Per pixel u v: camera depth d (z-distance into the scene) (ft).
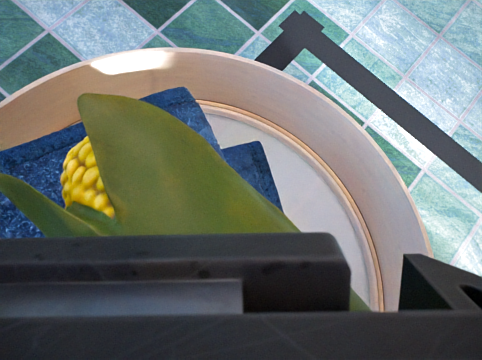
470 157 1.211
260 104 1.061
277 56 1.212
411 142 1.198
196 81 1.018
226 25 1.218
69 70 0.852
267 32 1.230
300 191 1.113
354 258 1.084
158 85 1.025
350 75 1.229
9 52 1.105
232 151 0.852
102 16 1.170
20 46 1.113
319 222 1.097
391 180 0.907
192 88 1.051
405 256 0.339
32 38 1.124
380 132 1.193
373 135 1.188
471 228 1.152
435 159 1.194
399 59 1.269
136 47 1.159
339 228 1.100
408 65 1.268
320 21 1.267
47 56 1.116
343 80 1.222
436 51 1.296
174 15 1.203
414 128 1.211
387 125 1.202
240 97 1.061
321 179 1.130
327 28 1.263
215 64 0.941
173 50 0.896
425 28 1.314
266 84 0.969
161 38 1.177
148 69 0.949
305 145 1.113
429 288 0.296
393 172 0.890
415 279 0.320
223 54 0.910
